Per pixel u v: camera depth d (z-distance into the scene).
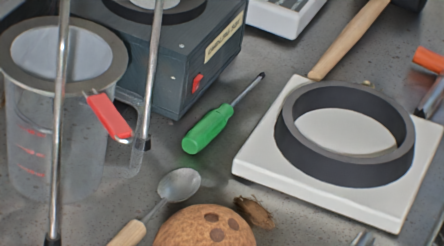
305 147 1.353
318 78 1.558
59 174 1.183
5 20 1.450
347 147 1.417
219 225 1.132
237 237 1.135
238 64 1.584
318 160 1.348
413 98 1.574
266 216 1.323
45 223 1.276
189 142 1.398
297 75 1.531
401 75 1.617
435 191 1.414
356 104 1.475
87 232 1.274
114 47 1.263
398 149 1.371
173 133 1.440
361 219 1.338
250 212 1.326
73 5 1.447
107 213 1.304
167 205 1.329
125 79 1.450
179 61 1.397
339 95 1.471
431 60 1.613
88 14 1.434
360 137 1.438
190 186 1.351
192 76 1.436
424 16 1.763
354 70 1.611
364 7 1.693
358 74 1.604
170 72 1.412
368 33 1.698
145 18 1.427
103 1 1.458
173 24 1.439
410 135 1.397
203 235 1.124
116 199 1.325
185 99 1.444
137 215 1.308
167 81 1.422
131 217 1.304
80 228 1.278
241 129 1.465
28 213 1.286
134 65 1.432
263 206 1.349
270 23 1.633
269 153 1.387
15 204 1.295
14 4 1.469
